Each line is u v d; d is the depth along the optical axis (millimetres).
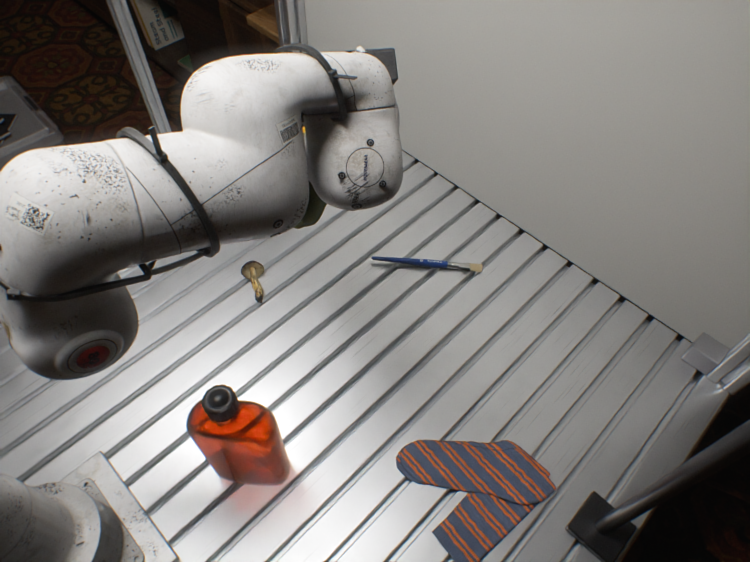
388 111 429
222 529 654
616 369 787
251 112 352
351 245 911
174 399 748
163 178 327
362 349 798
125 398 748
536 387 768
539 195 864
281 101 363
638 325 830
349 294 854
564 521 666
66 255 302
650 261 784
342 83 394
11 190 291
